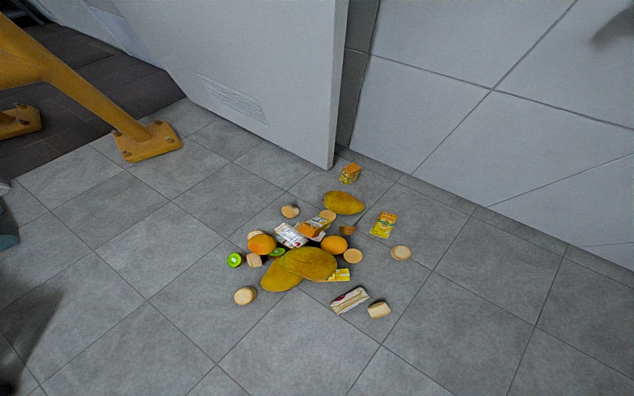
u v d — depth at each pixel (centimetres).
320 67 38.6
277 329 52.9
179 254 62.7
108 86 106.4
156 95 102.4
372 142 72.6
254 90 58.4
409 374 48.3
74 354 50.5
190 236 65.5
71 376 48.4
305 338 51.9
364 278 59.0
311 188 74.4
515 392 46.6
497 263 60.9
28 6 146.0
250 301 53.6
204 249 63.4
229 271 60.1
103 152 83.6
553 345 50.9
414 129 58.0
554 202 53.9
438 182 72.0
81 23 123.2
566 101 35.6
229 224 67.5
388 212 69.4
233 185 75.2
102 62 118.3
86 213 69.8
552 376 48.0
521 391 46.7
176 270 60.3
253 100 62.9
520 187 55.6
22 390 47.2
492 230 66.0
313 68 39.7
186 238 65.2
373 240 64.6
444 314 54.4
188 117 94.1
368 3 38.8
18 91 104.7
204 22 46.3
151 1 50.8
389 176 76.9
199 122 92.3
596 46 28.9
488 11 31.6
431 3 34.2
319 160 72.9
